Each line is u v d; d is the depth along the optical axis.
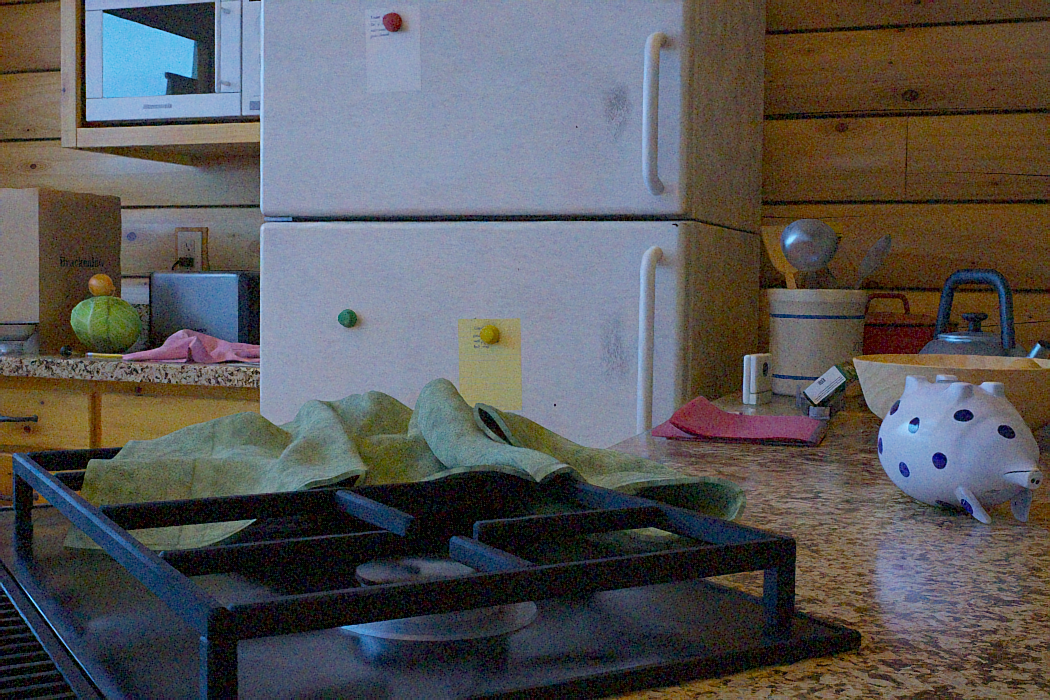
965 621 0.677
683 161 1.968
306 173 2.186
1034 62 2.507
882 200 2.642
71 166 3.297
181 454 0.912
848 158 2.638
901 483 1.012
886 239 2.103
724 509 0.856
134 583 0.702
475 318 2.095
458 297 2.103
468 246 2.092
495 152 2.068
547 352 2.056
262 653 0.576
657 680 0.559
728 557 0.611
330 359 2.189
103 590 0.685
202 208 3.196
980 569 0.801
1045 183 2.521
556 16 2.021
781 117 2.707
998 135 2.542
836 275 2.669
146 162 3.220
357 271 2.163
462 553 0.615
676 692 0.554
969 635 0.650
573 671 0.556
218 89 2.562
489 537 0.663
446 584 0.535
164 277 2.913
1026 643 0.636
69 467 0.904
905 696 0.553
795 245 1.880
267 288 2.224
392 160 2.130
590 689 0.541
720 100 2.206
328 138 2.168
